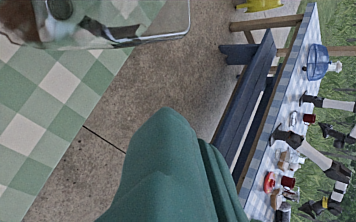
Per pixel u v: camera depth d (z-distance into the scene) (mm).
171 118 56
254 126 2181
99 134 1368
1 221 401
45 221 1192
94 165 1370
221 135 1593
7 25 371
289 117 1604
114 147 1459
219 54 2195
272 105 1474
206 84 2103
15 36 382
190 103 1968
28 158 423
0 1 359
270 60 2010
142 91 1566
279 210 1607
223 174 54
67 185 1260
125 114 1488
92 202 1391
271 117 1434
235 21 2332
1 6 361
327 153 6514
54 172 1198
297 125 1794
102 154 1401
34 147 429
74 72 467
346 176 1240
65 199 1261
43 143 440
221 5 2114
